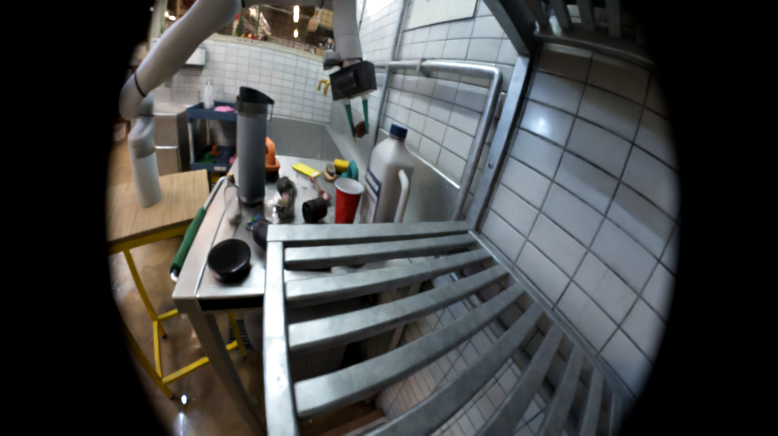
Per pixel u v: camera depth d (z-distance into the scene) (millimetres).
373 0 979
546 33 238
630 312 160
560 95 257
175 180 531
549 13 250
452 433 437
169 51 260
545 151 289
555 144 272
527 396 138
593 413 119
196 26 268
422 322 579
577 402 203
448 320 486
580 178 238
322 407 104
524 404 132
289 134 1490
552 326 228
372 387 125
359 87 457
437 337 176
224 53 1051
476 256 323
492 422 118
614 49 152
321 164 871
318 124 1584
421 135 598
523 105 320
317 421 734
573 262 245
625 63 157
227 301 267
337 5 387
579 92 228
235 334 714
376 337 862
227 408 594
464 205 454
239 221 412
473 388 140
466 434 396
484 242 377
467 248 437
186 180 561
